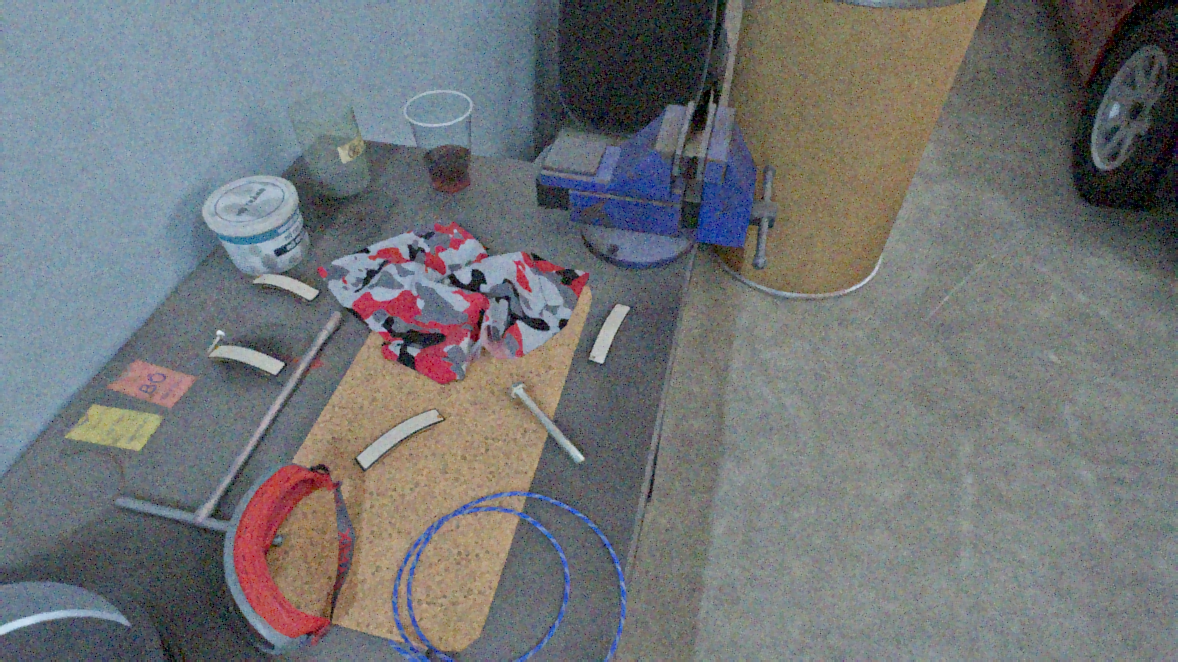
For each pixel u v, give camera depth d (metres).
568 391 0.765
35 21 0.662
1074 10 2.690
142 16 0.777
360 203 1.003
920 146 1.769
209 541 0.647
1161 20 2.091
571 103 2.192
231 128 0.945
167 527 0.657
